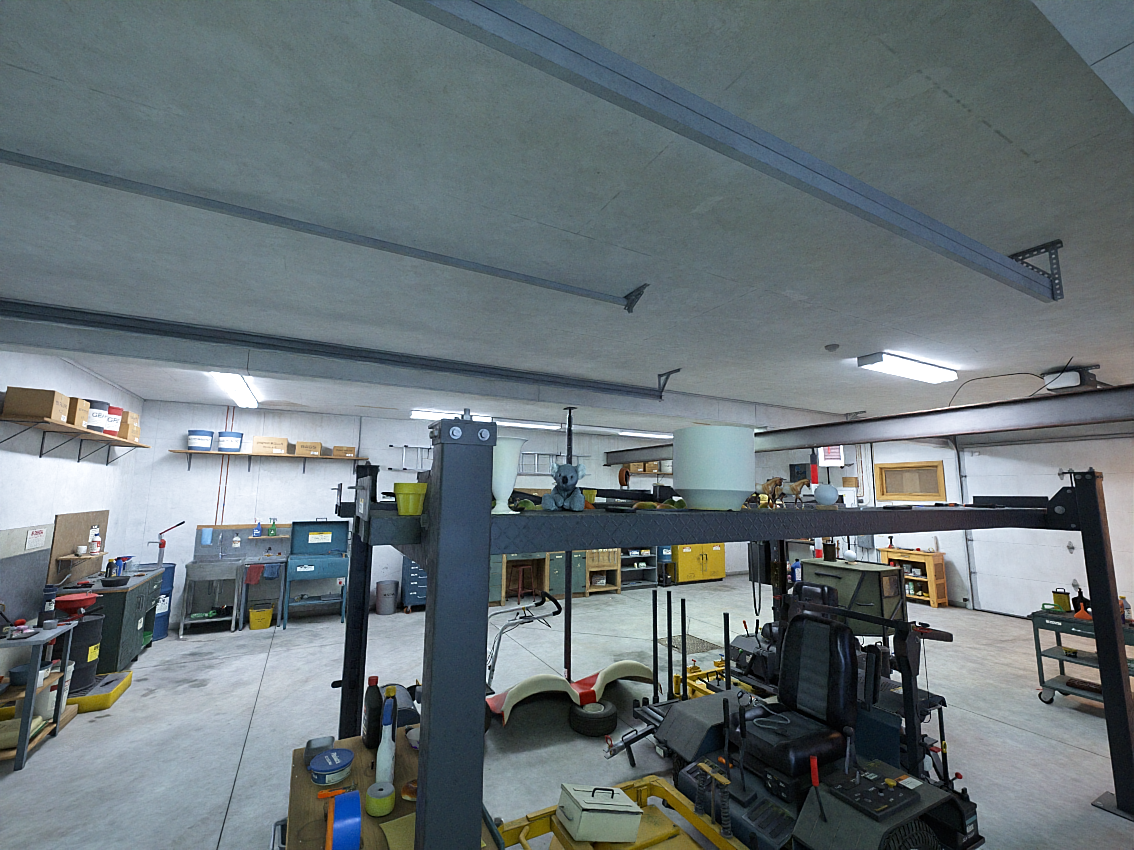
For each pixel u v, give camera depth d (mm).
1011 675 5016
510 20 992
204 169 1805
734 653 4328
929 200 1946
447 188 1903
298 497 7166
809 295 2882
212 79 1408
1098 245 2278
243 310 3223
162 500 6422
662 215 2071
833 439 5537
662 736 2712
